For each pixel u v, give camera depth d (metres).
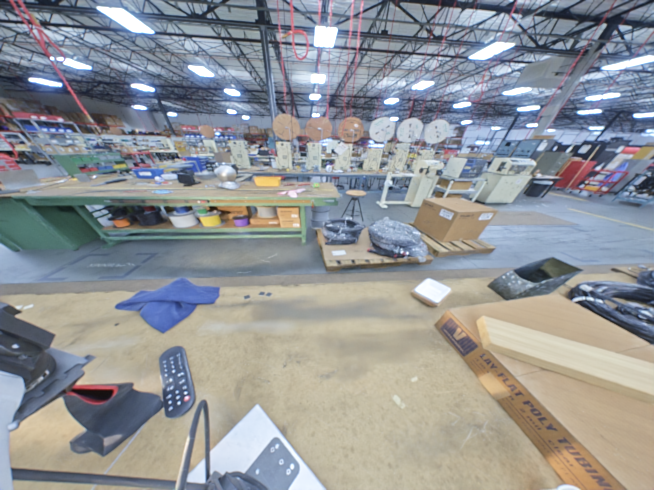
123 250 2.275
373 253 2.178
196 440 0.353
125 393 0.399
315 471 0.324
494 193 4.443
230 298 0.674
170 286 0.671
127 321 0.578
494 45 5.629
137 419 0.371
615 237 3.044
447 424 0.384
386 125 4.346
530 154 6.759
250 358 0.489
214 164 2.963
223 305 0.644
